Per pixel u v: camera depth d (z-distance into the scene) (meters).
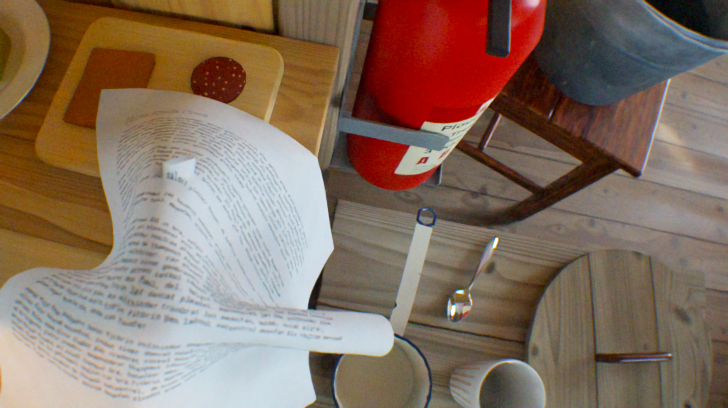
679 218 1.194
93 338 0.215
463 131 0.519
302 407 0.359
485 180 1.213
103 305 0.216
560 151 1.249
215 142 0.315
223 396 0.278
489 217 1.179
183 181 0.266
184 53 0.401
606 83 0.698
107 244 0.352
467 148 1.049
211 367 0.252
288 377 0.350
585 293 0.642
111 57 0.393
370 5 0.549
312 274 0.401
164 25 0.424
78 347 0.221
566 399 0.592
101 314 0.215
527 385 0.528
